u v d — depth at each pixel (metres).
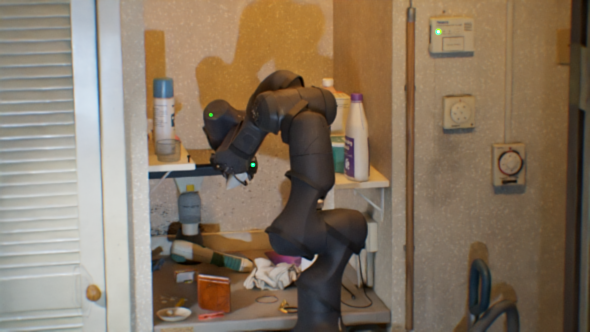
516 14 4.246
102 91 4.048
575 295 2.628
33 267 4.141
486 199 4.335
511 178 4.300
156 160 4.256
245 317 4.301
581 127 2.571
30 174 4.091
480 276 4.377
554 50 4.286
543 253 4.399
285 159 4.982
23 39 4.005
